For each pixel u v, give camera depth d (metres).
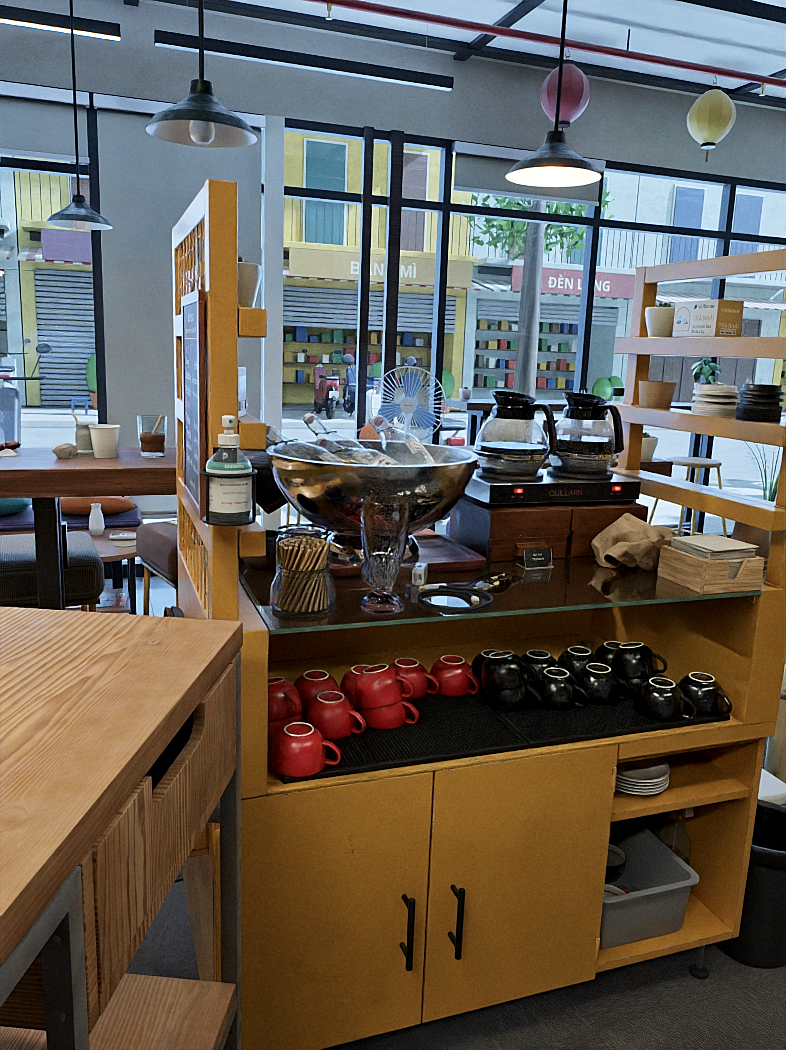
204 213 1.152
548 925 1.573
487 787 1.459
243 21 4.333
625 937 1.716
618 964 1.684
